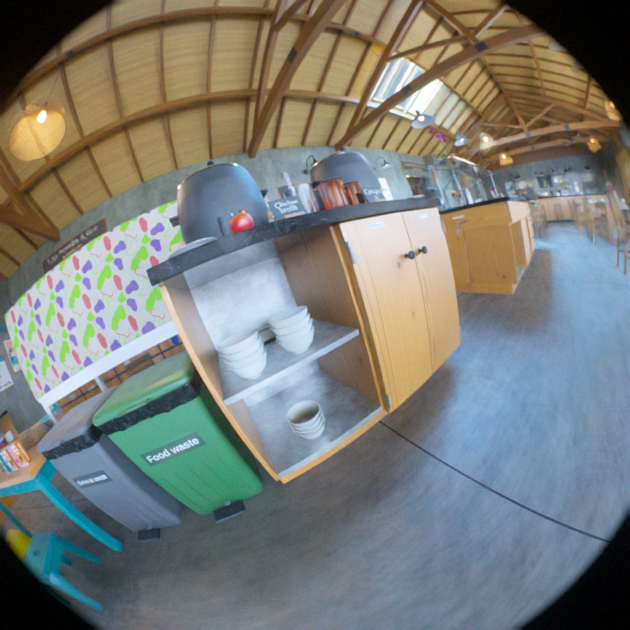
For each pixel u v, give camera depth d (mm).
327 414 840
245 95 1745
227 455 576
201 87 1401
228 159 2817
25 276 1323
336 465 702
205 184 510
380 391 744
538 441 349
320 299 846
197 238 571
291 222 466
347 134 3147
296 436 769
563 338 601
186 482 518
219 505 582
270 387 1115
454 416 680
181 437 503
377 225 612
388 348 687
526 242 1435
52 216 1359
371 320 639
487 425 552
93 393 2344
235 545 424
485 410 616
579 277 863
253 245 447
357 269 595
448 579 157
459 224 1491
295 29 899
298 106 2395
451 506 366
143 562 267
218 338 972
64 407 1984
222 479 577
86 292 703
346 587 241
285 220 459
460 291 1828
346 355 853
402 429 750
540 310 916
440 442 606
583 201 1123
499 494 303
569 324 630
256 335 572
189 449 516
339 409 844
